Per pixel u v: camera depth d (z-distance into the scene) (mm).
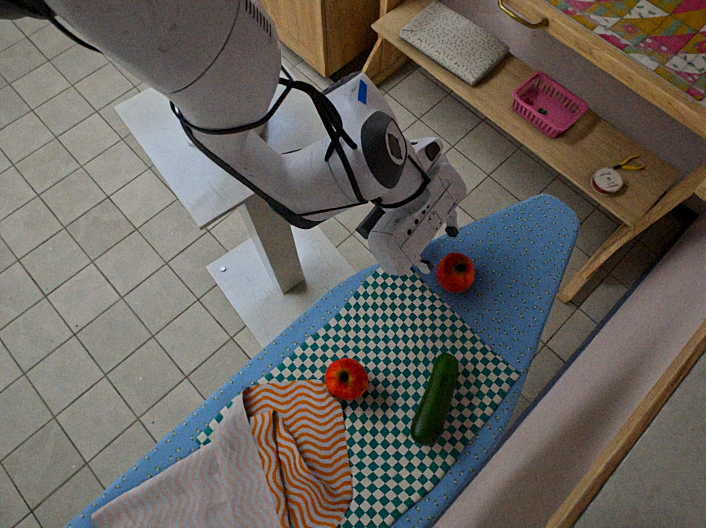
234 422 715
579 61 1775
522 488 1077
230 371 1651
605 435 938
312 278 1770
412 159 644
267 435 713
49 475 1522
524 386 1642
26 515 1480
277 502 688
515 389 761
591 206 1913
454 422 740
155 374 1645
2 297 1743
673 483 347
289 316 1714
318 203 576
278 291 1750
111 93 2101
